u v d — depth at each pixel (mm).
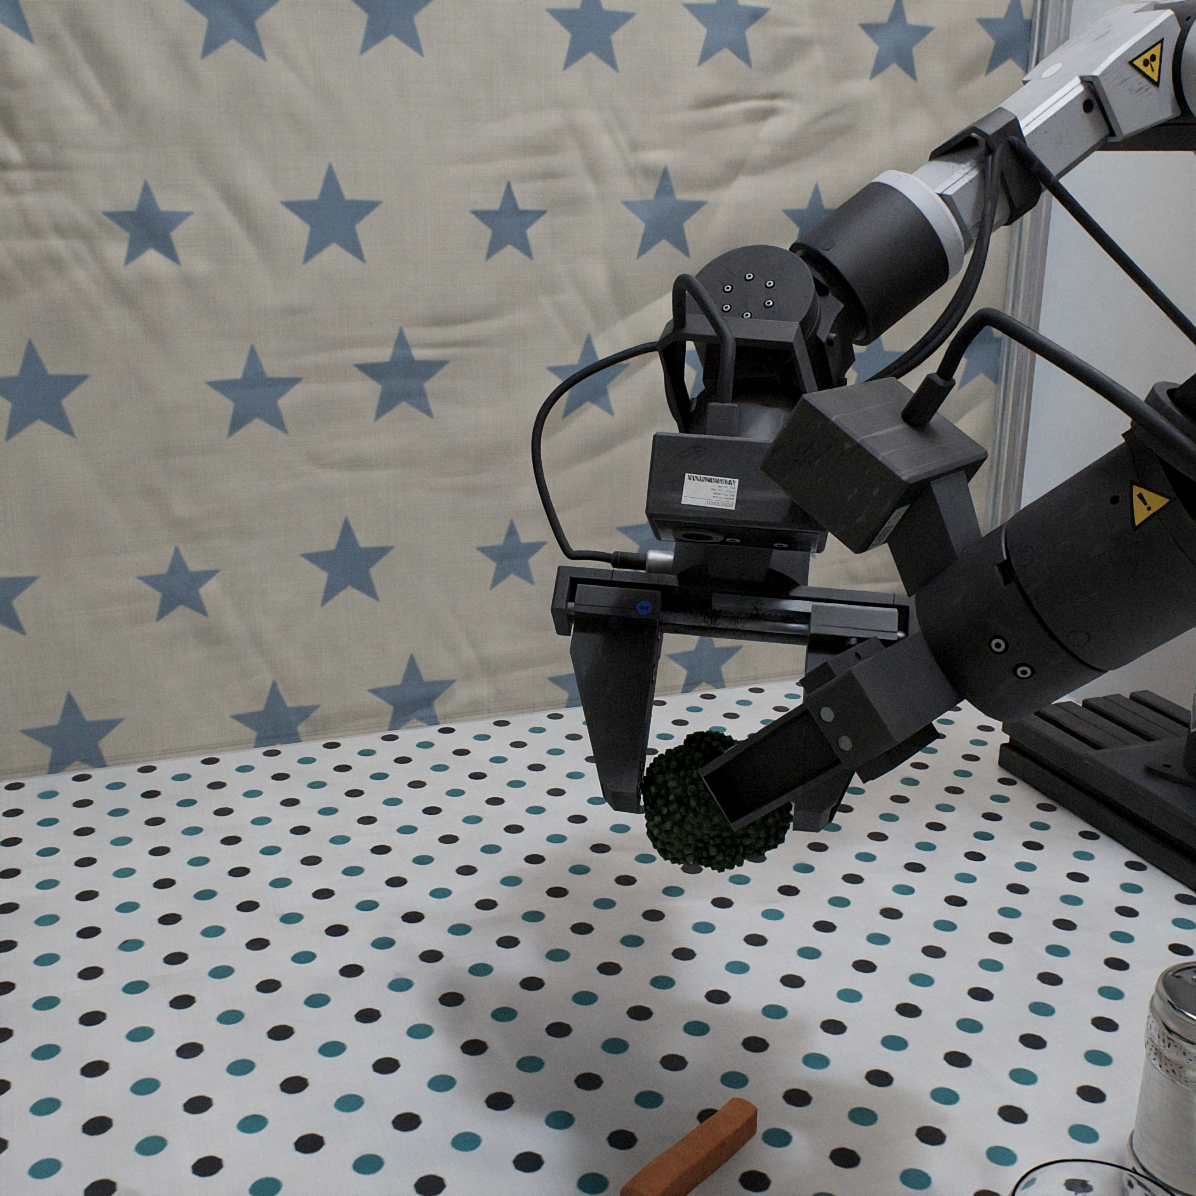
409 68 872
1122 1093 613
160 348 869
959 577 443
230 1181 556
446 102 886
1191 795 796
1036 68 669
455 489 961
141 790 898
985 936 737
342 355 908
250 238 868
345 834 842
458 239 913
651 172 945
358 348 911
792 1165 568
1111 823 843
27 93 804
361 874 795
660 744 977
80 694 913
